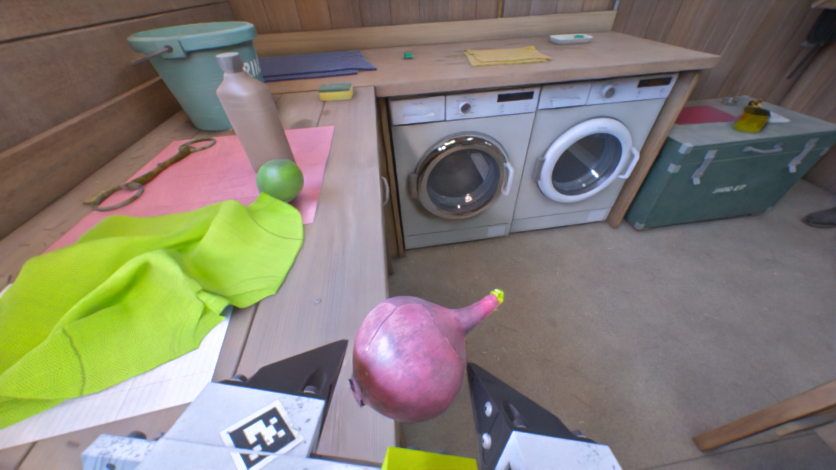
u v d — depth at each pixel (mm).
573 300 1345
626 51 1197
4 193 450
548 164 1347
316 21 1377
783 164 1468
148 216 468
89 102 620
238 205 437
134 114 701
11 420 250
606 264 1498
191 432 88
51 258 331
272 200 436
